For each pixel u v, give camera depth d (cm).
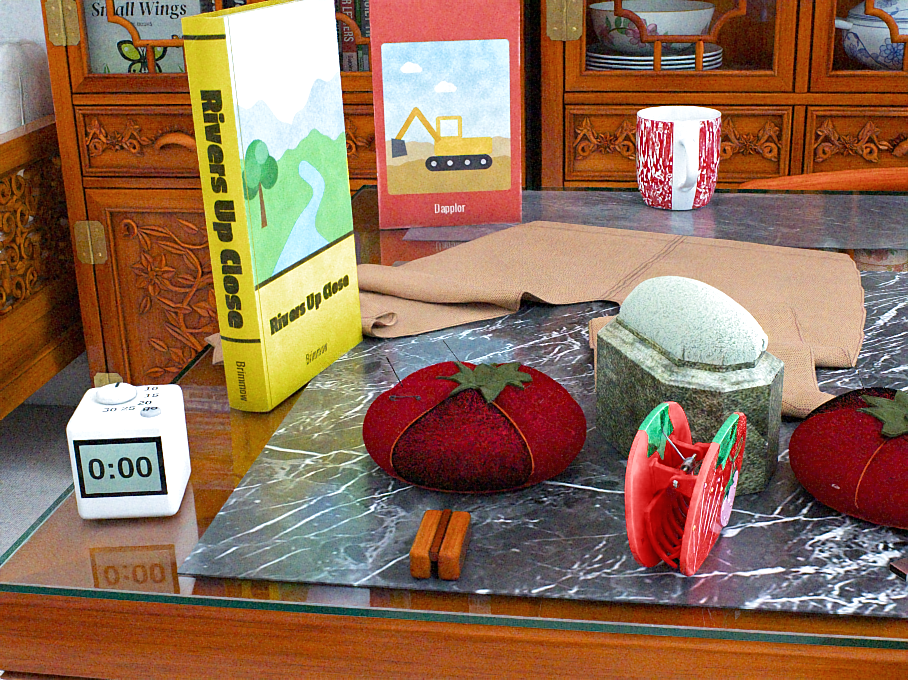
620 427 72.3
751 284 101.5
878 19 214.2
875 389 69.1
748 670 55.9
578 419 70.1
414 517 66.2
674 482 58.5
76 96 229.1
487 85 117.6
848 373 83.6
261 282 78.0
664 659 56.3
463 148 119.4
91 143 231.9
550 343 90.5
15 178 236.8
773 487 68.4
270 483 70.4
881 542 62.4
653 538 59.1
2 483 258.3
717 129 123.5
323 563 62.0
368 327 91.4
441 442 67.0
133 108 228.2
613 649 56.6
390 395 71.5
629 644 56.5
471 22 115.5
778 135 212.8
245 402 80.2
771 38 242.0
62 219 259.3
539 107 250.8
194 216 234.6
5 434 281.8
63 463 266.7
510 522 65.4
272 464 72.7
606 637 56.7
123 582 62.0
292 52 79.2
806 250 110.7
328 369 86.7
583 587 59.2
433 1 114.6
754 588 58.7
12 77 250.4
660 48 210.7
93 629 60.7
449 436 67.1
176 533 66.7
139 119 229.5
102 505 66.4
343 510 67.2
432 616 57.9
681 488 58.6
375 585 59.9
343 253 87.9
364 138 224.2
